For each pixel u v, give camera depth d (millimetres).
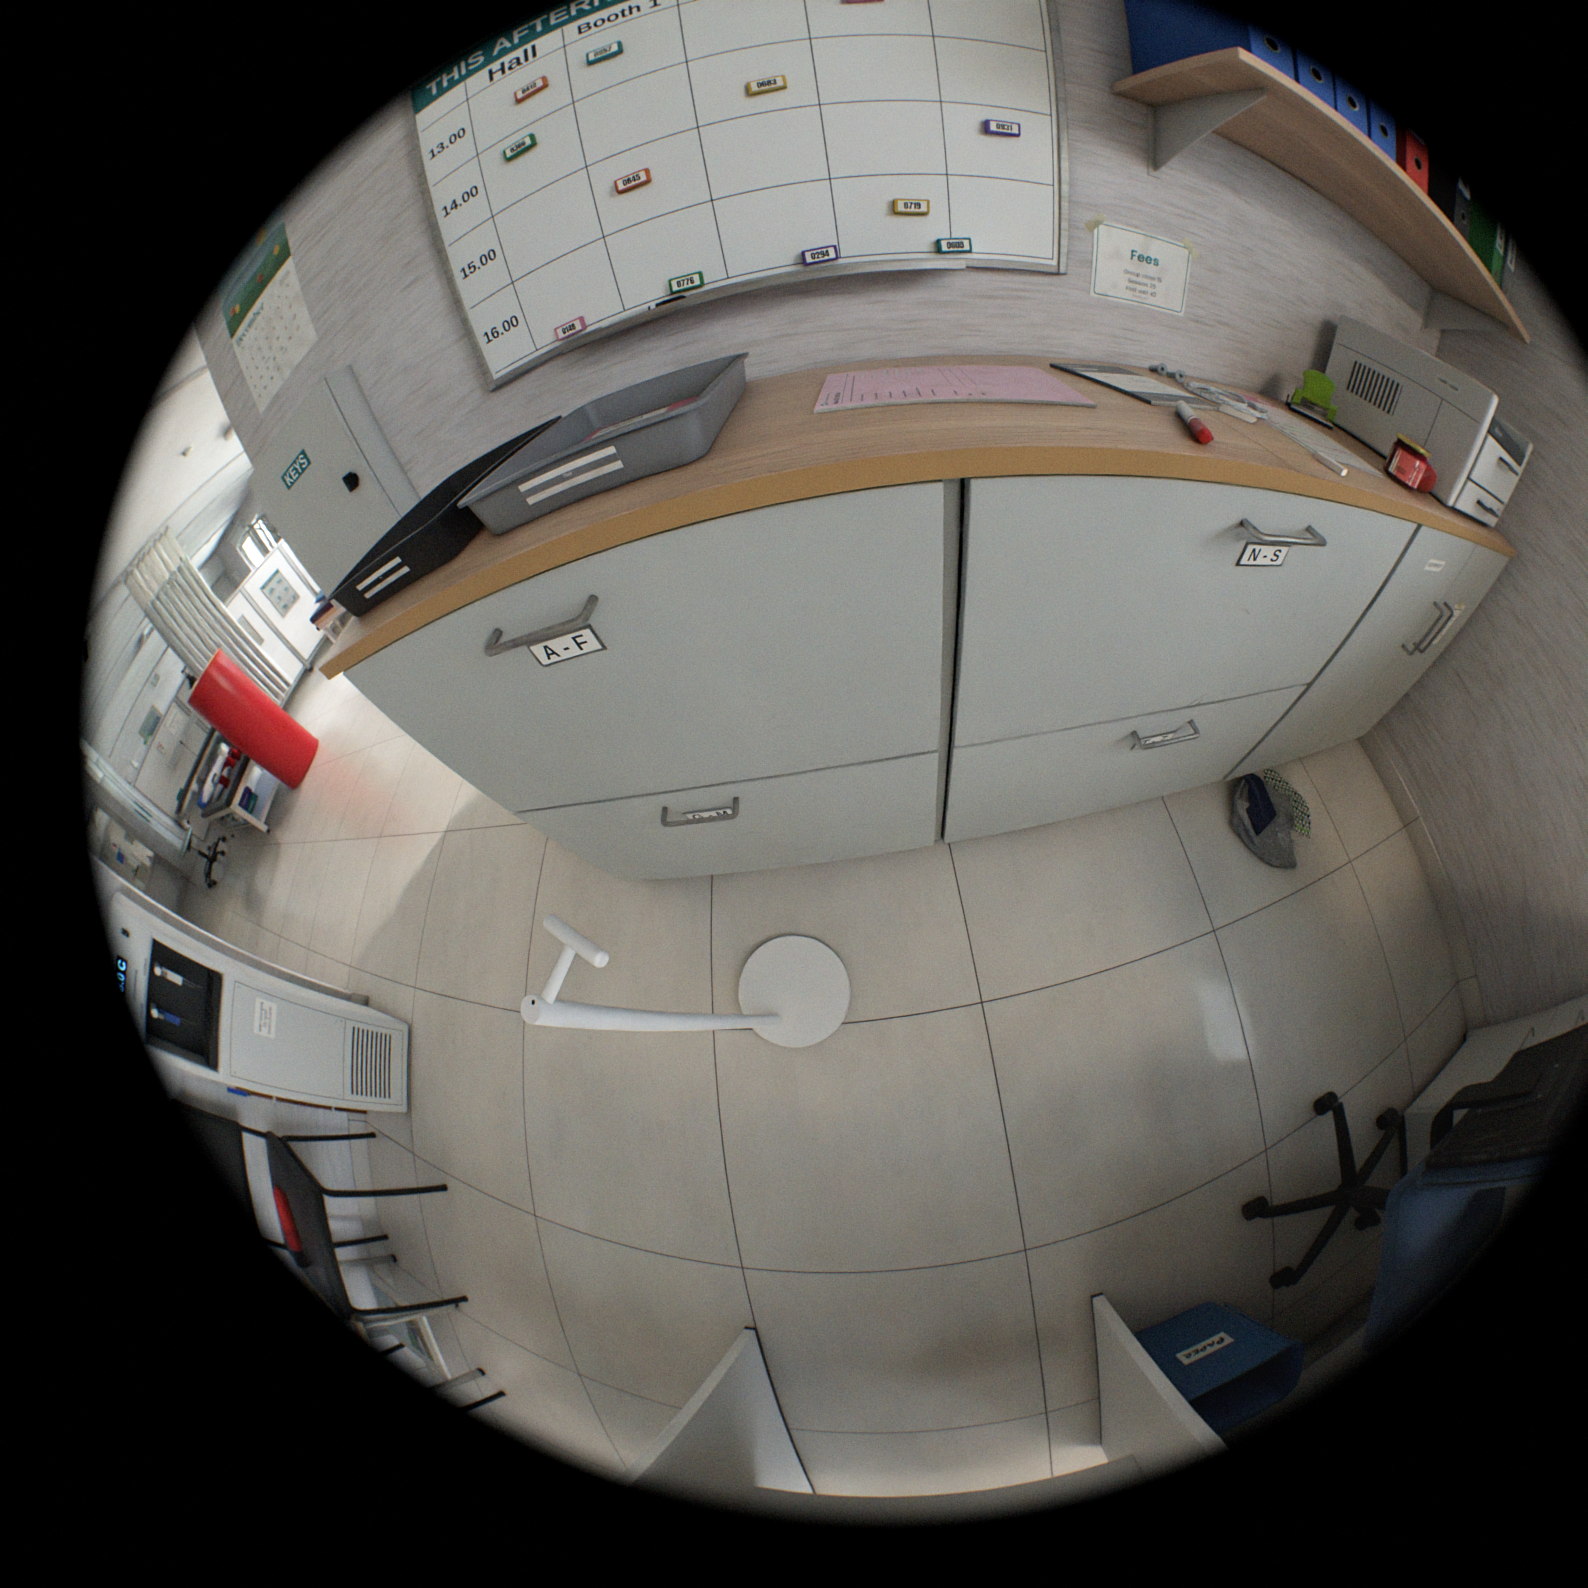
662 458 317
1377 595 457
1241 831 941
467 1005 811
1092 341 550
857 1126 692
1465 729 591
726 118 198
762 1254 504
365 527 459
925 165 300
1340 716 819
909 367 486
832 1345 346
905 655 476
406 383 351
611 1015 335
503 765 527
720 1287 437
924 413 350
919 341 557
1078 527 362
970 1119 683
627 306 415
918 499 329
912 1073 753
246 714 956
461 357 373
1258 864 899
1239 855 924
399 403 371
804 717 540
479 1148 558
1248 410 419
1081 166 280
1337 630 521
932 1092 726
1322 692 691
